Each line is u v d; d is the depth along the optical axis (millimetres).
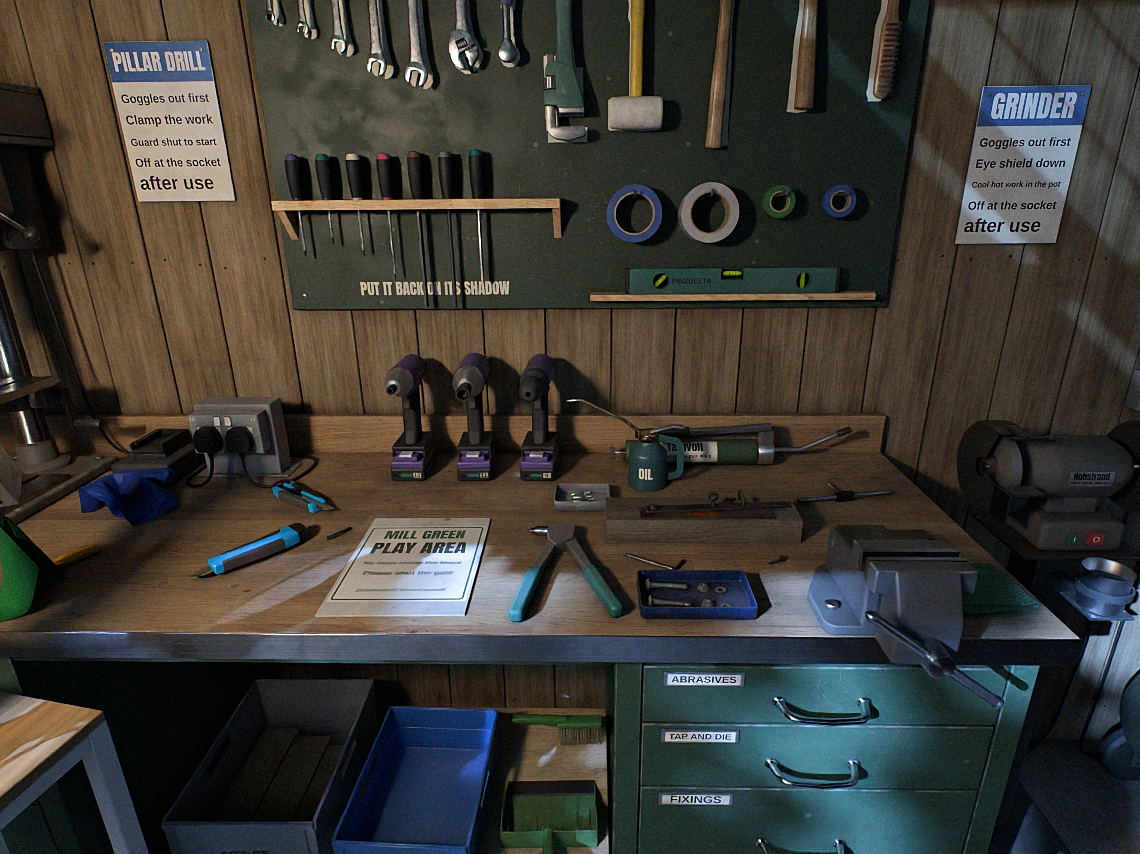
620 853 1113
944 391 1520
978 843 1086
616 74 1293
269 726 1725
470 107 1320
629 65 1287
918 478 1595
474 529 1209
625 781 1058
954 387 1516
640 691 996
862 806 1064
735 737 1020
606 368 1518
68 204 1422
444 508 1297
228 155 1381
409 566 1093
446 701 1860
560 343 1501
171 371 1546
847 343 1486
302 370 1537
